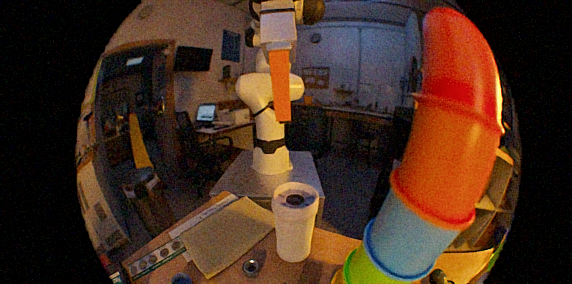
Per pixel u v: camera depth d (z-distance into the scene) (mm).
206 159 1338
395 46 1912
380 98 2429
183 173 1739
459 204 52
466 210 51
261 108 489
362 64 2329
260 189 491
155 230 615
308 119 2713
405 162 93
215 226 277
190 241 225
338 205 1484
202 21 1243
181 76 1373
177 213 1158
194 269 181
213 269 183
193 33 1234
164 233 231
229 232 269
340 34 2243
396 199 95
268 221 308
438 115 59
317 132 2731
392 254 90
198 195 1423
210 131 1214
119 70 1726
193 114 1716
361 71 2390
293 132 2940
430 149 67
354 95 2621
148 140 3538
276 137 547
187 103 1584
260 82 452
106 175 705
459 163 50
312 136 2801
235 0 1346
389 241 94
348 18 1963
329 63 2575
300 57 2750
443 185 60
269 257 236
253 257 232
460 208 52
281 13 147
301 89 509
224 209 327
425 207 70
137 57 1826
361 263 124
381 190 1321
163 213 680
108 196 551
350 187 1800
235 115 1409
